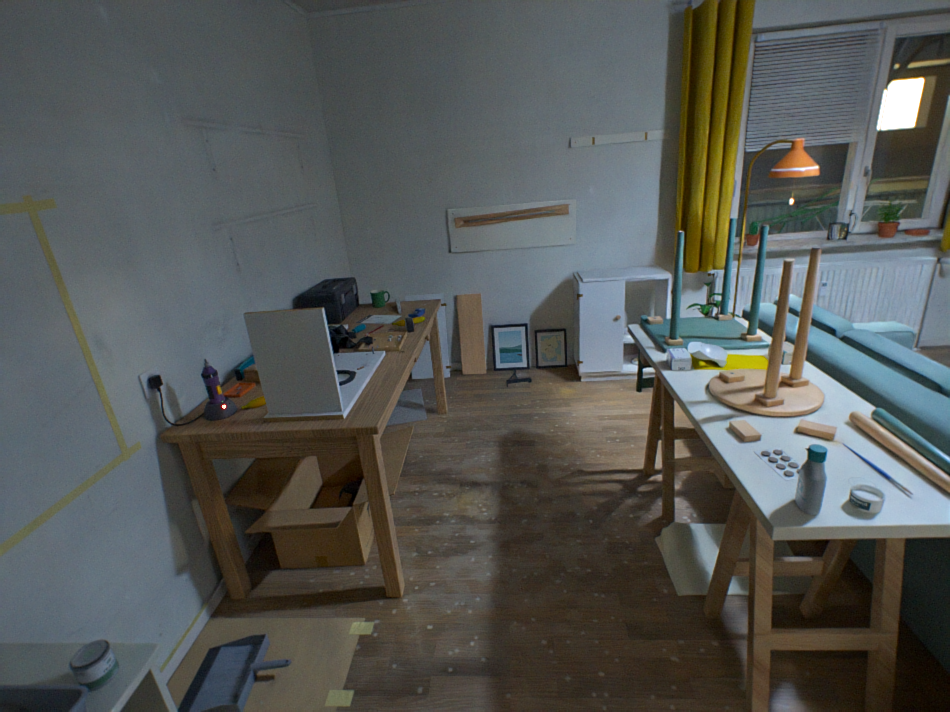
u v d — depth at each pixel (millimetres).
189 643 1770
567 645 1660
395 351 2253
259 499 2041
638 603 1790
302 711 1526
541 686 1538
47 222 1330
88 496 1410
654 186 3395
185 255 1882
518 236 3555
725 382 1650
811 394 1526
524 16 3090
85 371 1422
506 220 3500
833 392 1571
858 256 3472
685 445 2708
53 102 1367
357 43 3203
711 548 1989
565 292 3701
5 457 1191
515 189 3462
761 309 2316
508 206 3485
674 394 1682
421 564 2054
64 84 1404
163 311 1749
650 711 1443
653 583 1867
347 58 3238
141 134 1689
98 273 1485
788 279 1356
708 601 1685
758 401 1507
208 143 2064
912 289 3422
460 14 3109
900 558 1282
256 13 2527
